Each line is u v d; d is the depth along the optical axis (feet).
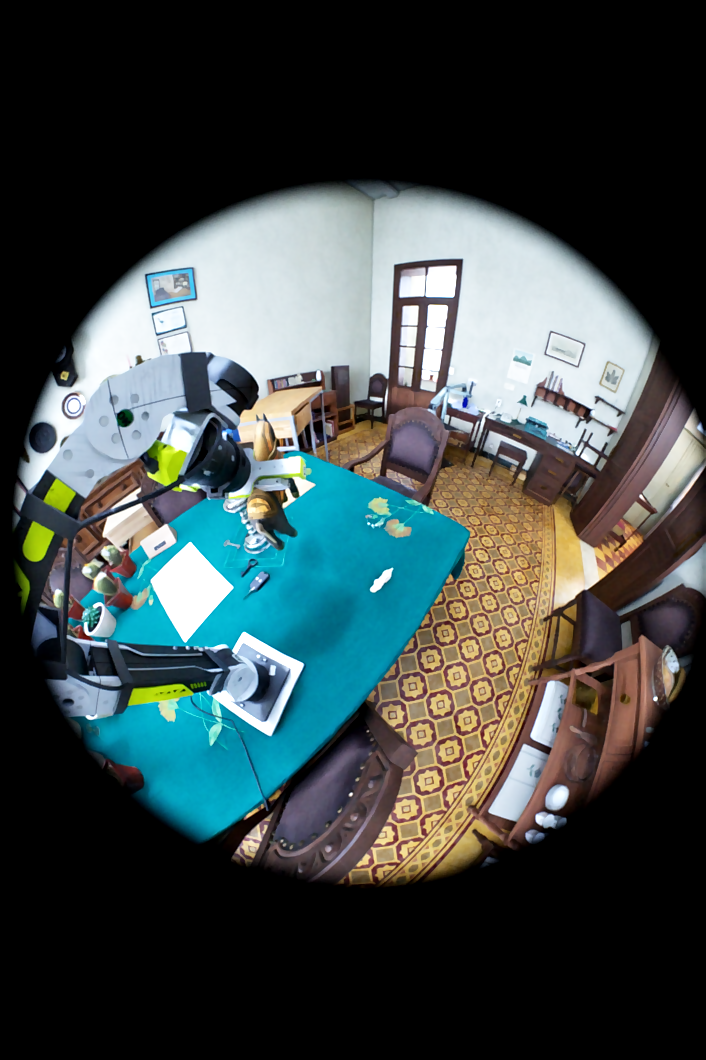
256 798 0.585
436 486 7.263
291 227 2.380
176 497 2.718
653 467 2.416
